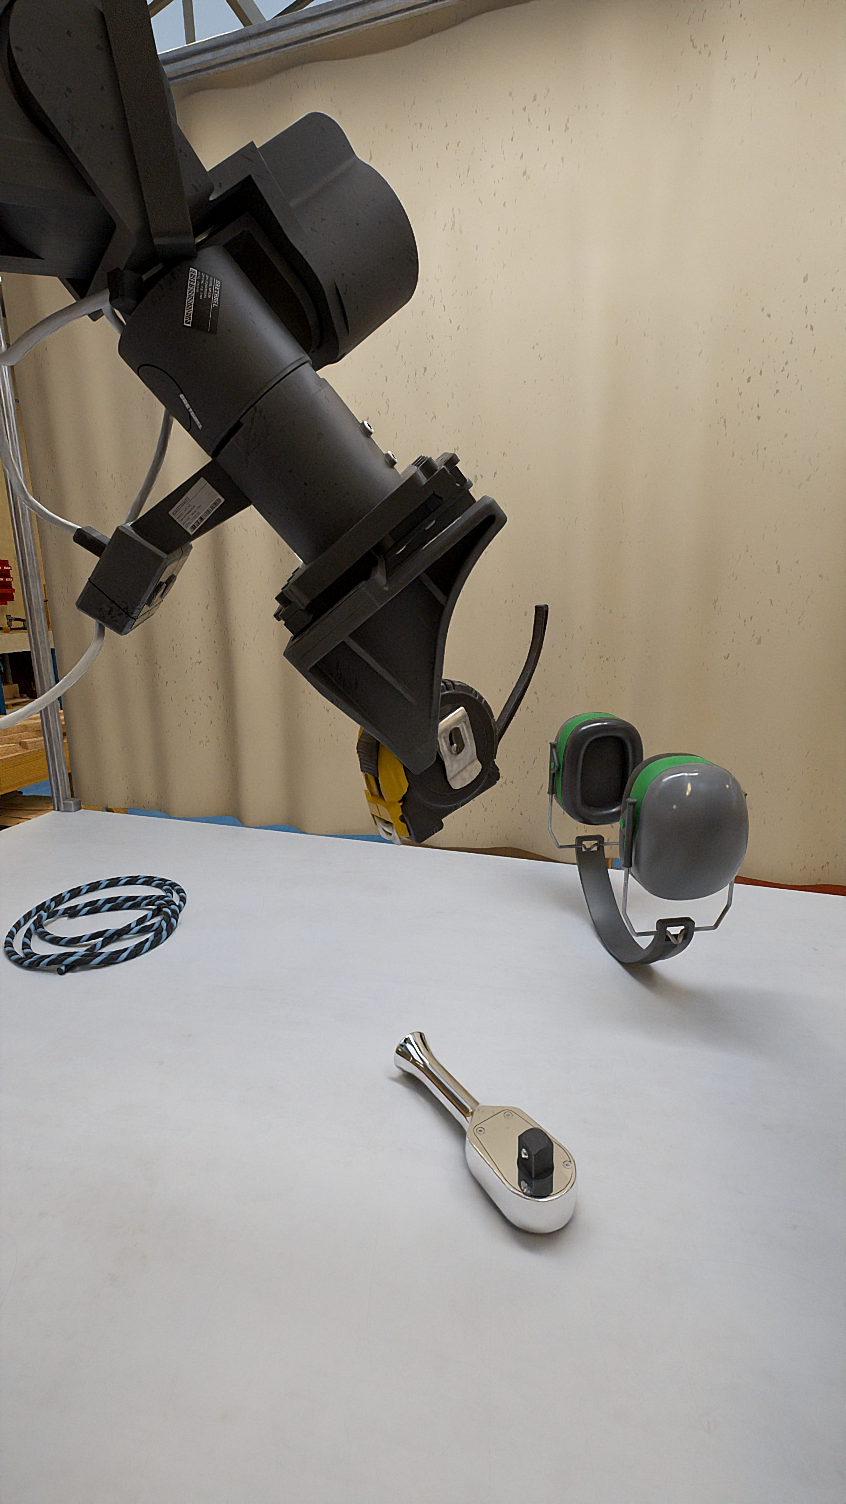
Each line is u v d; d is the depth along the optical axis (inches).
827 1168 15.69
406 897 29.50
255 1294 13.04
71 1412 11.28
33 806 114.46
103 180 8.05
